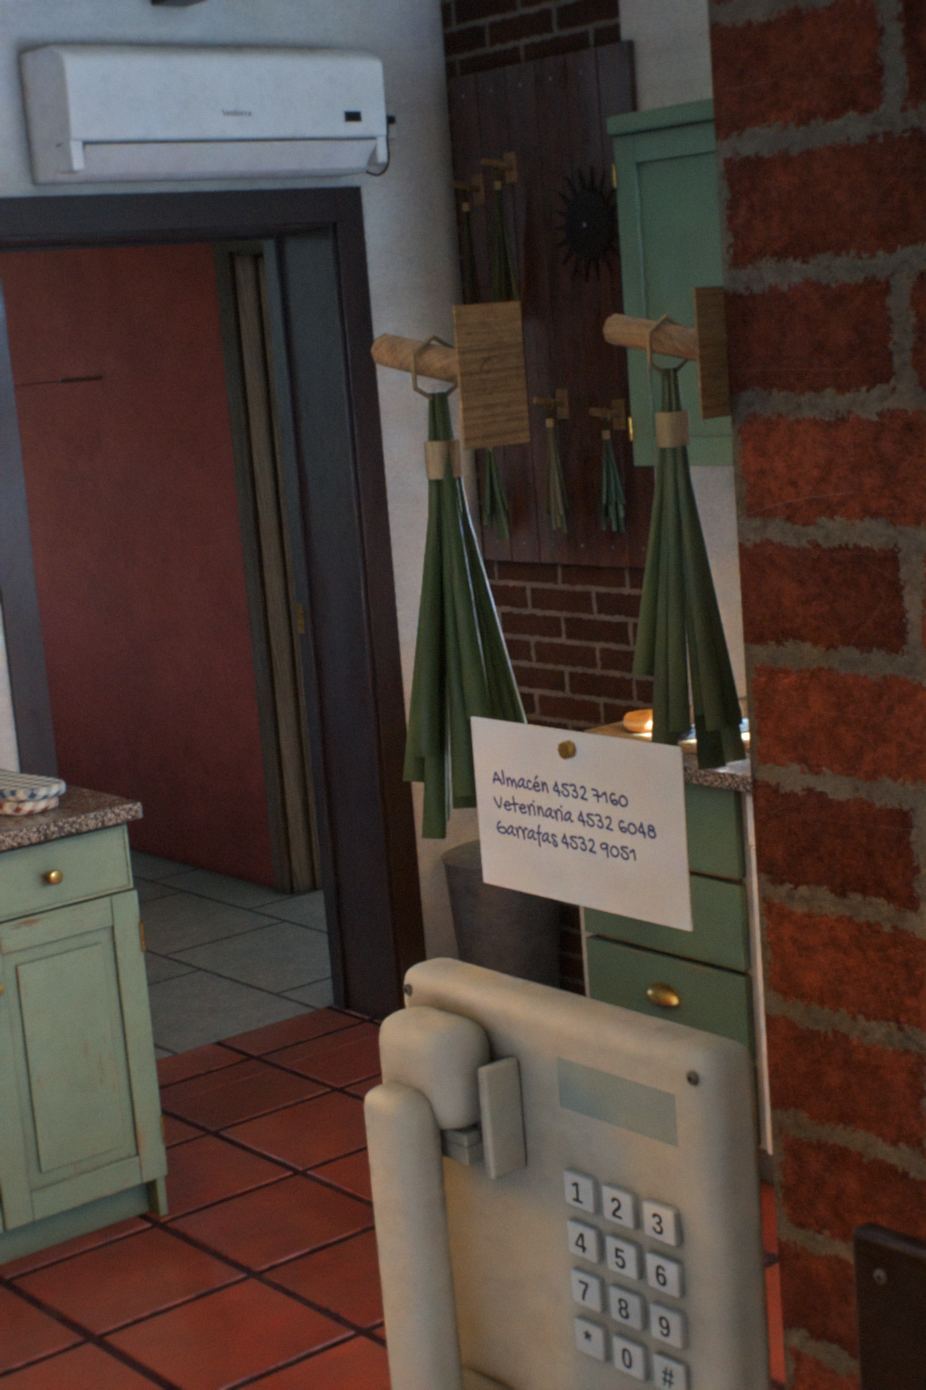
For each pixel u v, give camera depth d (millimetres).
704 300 1194
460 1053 913
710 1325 854
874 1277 804
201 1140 4978
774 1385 3661
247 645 7040
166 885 7330
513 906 5436
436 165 5493
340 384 5384
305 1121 5045
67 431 7720
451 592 1149
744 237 1183
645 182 4553
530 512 5494
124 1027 4447
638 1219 877
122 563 7578
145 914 6980
